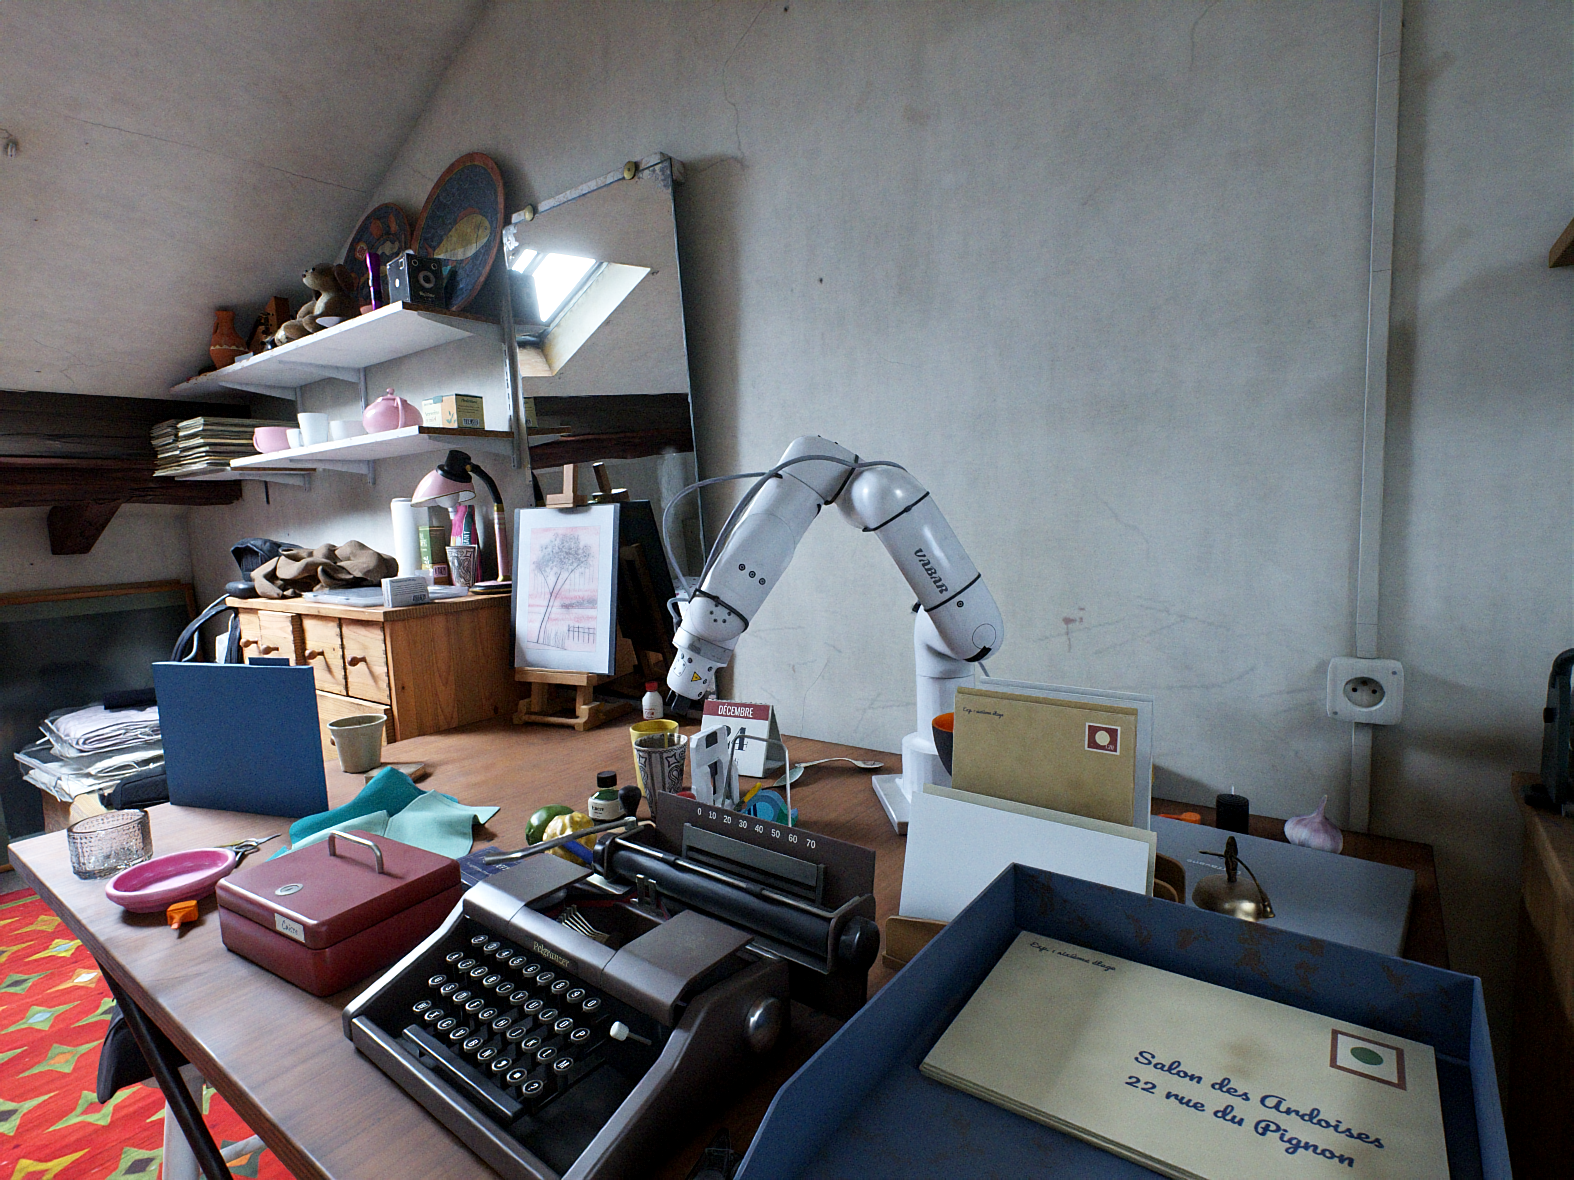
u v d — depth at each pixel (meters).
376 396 2.292
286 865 0.840
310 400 2.543
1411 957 0.712
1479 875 0.919
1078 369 1.122
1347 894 0.782
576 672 1.603
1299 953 0.478
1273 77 0.950
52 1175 1.458
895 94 1.239
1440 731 0.925
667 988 0.557
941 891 0.715
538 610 1.689
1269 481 0.999
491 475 1.997
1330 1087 0.409
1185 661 1.081
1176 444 1.058
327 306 1.950
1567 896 0.624
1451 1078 0.423
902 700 1.355
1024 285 1.153
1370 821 0.976
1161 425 1.066
